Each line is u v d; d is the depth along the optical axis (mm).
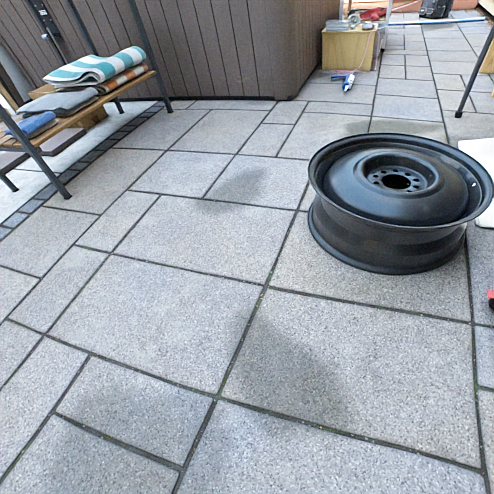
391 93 1734
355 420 595
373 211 760
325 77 2026
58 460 591
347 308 789
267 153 1361
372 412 602
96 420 644
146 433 617
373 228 772
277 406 635
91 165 1481
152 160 1433
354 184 821
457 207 742
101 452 595
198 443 597
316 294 831
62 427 637
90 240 1082
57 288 938
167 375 710
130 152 1522
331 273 873
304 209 1074
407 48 2436
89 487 553
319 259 913
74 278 961
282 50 1521
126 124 1803
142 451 593
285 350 728
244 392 665
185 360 734
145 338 787
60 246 1078
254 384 676
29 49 1931
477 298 757
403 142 977
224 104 1832
